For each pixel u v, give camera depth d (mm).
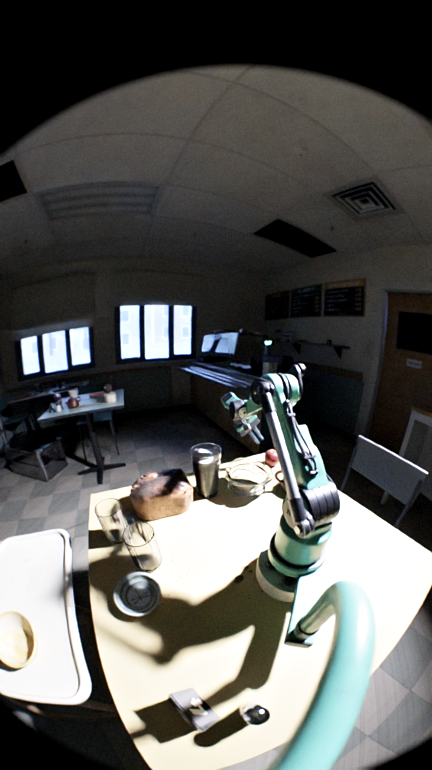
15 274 1438
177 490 508
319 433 3029
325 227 1598
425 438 1355
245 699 139
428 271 1304
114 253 2125
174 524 495
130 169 643
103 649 178
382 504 1535
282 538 304
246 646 232
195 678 170
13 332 1806
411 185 485
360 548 417
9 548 275
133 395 3297
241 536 474
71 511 1303
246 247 2409
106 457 2135
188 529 484
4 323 1656
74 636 172
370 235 1483
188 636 242
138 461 2119
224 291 3425
